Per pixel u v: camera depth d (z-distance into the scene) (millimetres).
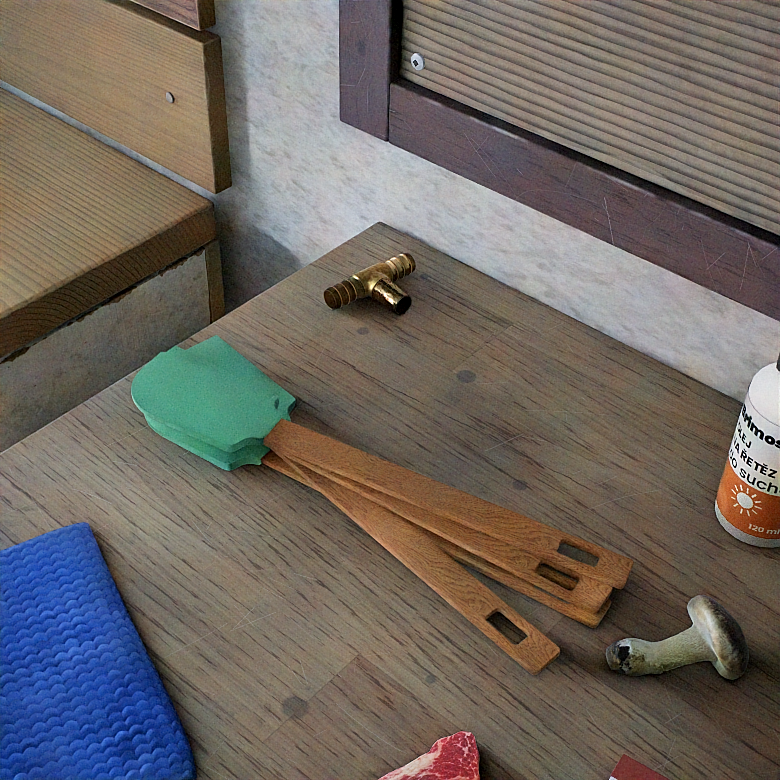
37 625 526
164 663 520
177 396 612
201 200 876
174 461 614
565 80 606
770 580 563
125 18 838
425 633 535
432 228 763
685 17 543
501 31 617
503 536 560
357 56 686
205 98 822
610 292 688
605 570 550
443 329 702
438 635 534
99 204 868
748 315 631
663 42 557
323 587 553
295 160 822
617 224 619
